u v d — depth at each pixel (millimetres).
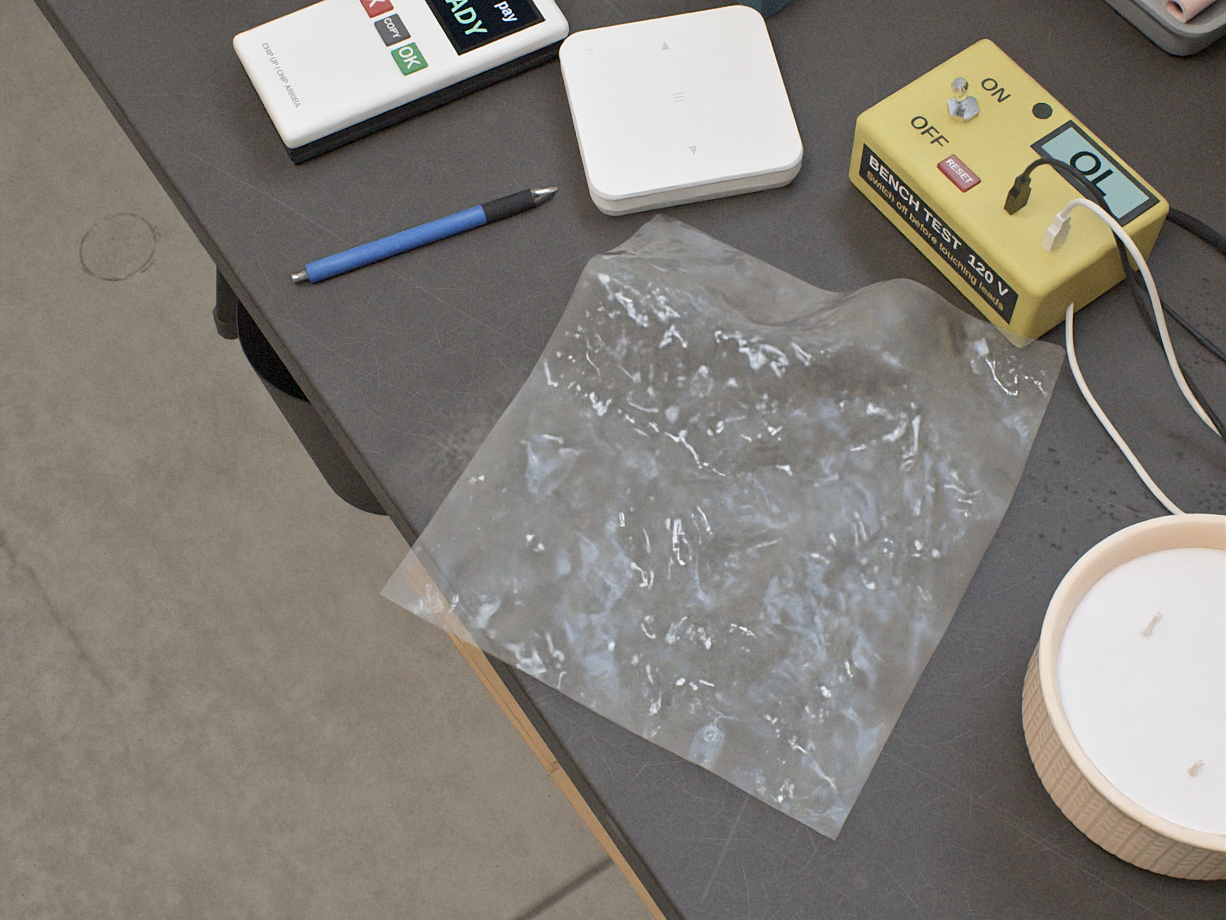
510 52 881
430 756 1499
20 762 1506
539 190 857
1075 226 784
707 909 698
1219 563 700
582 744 732
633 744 731
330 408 812
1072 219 786
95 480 1633
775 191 863
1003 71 826
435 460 797
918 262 841
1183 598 693
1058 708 659
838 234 850
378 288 842
